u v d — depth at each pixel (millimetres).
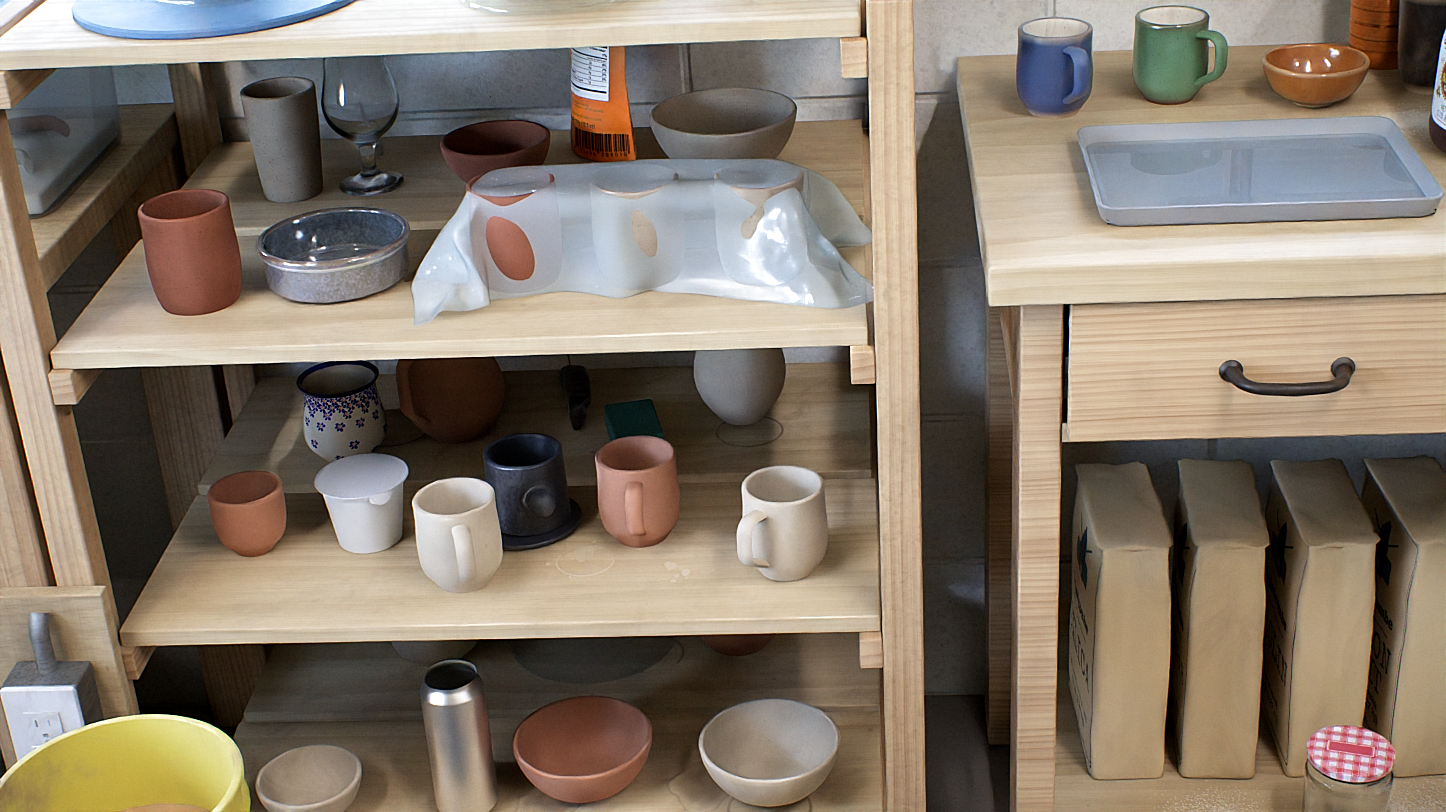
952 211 2371
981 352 2450
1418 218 1794
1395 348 1775
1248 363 1789
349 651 2480
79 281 2472
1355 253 1734
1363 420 1808
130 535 2631
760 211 1853
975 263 2399
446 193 2156
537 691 2382
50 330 1860
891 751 1987
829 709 2328
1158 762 2224
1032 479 1876
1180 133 1984
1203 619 2140
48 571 1961
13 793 1585
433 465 2254
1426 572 2098
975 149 2012
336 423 2234
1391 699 2185
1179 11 2107
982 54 2286
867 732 2275
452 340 1824
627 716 2237
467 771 2137
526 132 2195
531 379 2435
